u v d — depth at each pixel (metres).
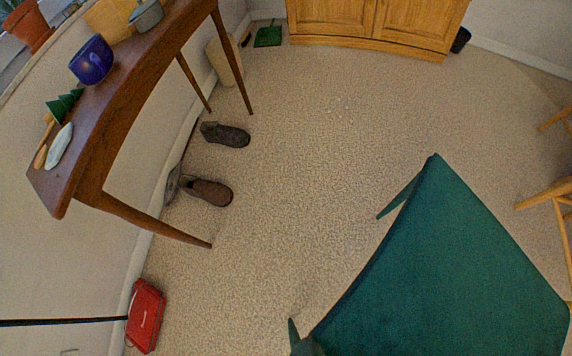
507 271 0.177
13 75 0.307
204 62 1.137
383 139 0.857
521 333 0.129
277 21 1.536
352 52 1.171
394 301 0.232
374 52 1.140
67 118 0.330
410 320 0.208
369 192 0.768
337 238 0.719
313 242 0.732
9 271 0.253
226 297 0.698
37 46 0.303
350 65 1.116
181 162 0.973
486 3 0.761
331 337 0.247
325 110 0.995
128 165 0.722
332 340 0.244
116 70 0.340
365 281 0.272
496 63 0.916
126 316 0.572
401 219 0.307
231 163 0.966
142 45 0.358
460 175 0.689
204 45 1.101
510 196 0.565
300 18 1.119
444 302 0.197
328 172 0.845
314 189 0.825
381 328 0.223
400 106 0.917
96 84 0.347
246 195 0.875
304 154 0.907
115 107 0.292
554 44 0.610
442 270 0.219
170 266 0.791
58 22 0.408
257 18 1.602
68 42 0.380
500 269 0.183
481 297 0.178
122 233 0.704
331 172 0.842
